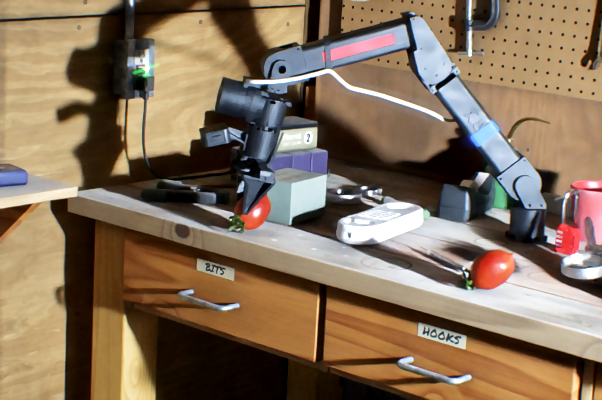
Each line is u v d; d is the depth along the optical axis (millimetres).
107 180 3038
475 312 2304
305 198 2751
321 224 2748
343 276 2468
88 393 3105
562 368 2238
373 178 3177
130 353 2922
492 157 2654
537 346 2262
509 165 2661
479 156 3104
